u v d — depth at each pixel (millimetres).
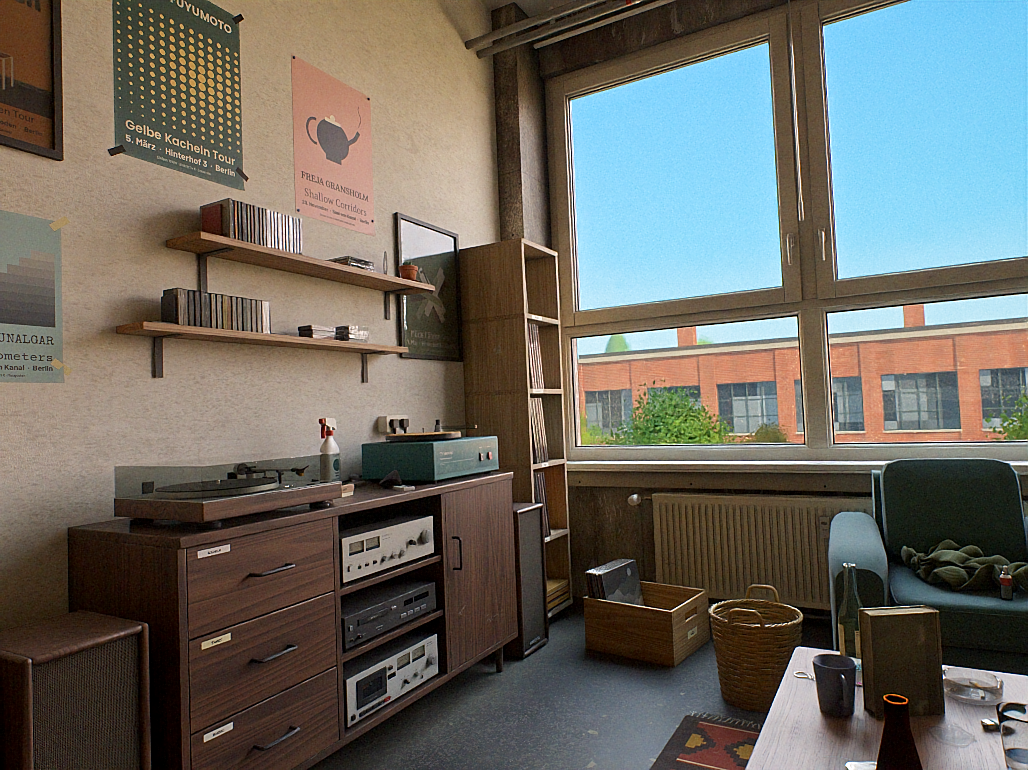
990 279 2832
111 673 1376
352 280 2561
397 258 2893
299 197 2441
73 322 1747
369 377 2713
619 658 2780
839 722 1280
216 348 2110
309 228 2476
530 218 3686
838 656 1367
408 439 2467
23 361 1642
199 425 2044
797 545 3046
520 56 3689
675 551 3332
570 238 3814
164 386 1954
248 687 1613
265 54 2343
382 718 2009
